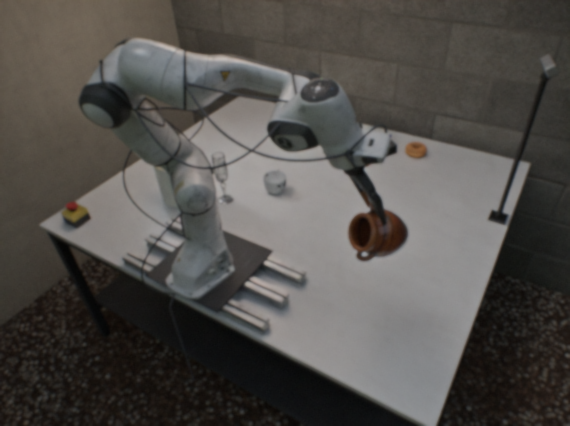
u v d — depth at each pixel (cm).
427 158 193.3
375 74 208.3
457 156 193.5
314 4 204.9
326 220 163.6
